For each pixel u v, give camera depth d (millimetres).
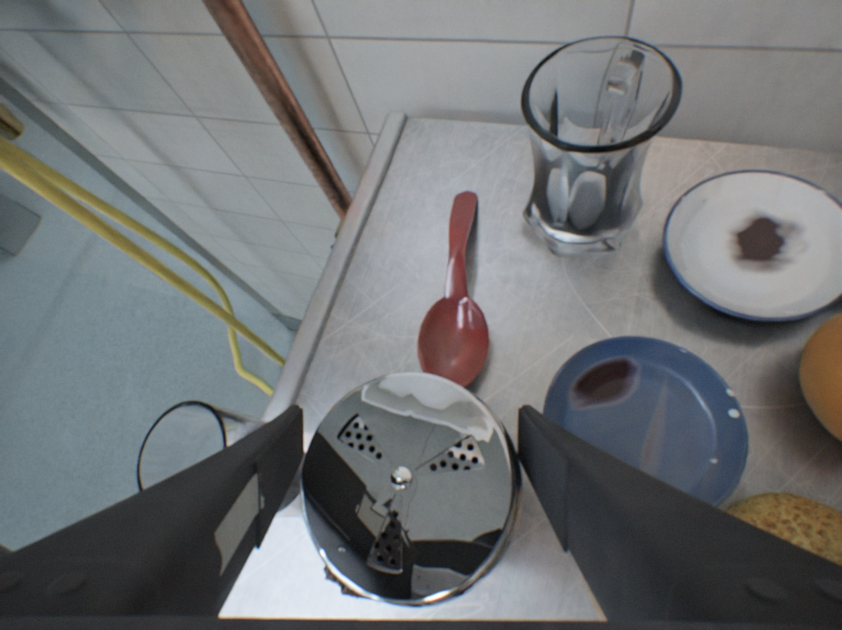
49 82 551
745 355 259
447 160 355
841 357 204
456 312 300
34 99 600
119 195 1699
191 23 394
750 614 62
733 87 296
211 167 615
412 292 320
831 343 210
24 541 1275
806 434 239
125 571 72
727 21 262
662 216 299
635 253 294
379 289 327
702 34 273
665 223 276
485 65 339
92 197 725
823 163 288
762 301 257
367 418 160
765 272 263
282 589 270
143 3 390
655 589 76
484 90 360
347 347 317
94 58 481
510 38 314
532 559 247
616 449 248
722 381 238
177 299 1461
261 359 1313
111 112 568
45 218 1747
